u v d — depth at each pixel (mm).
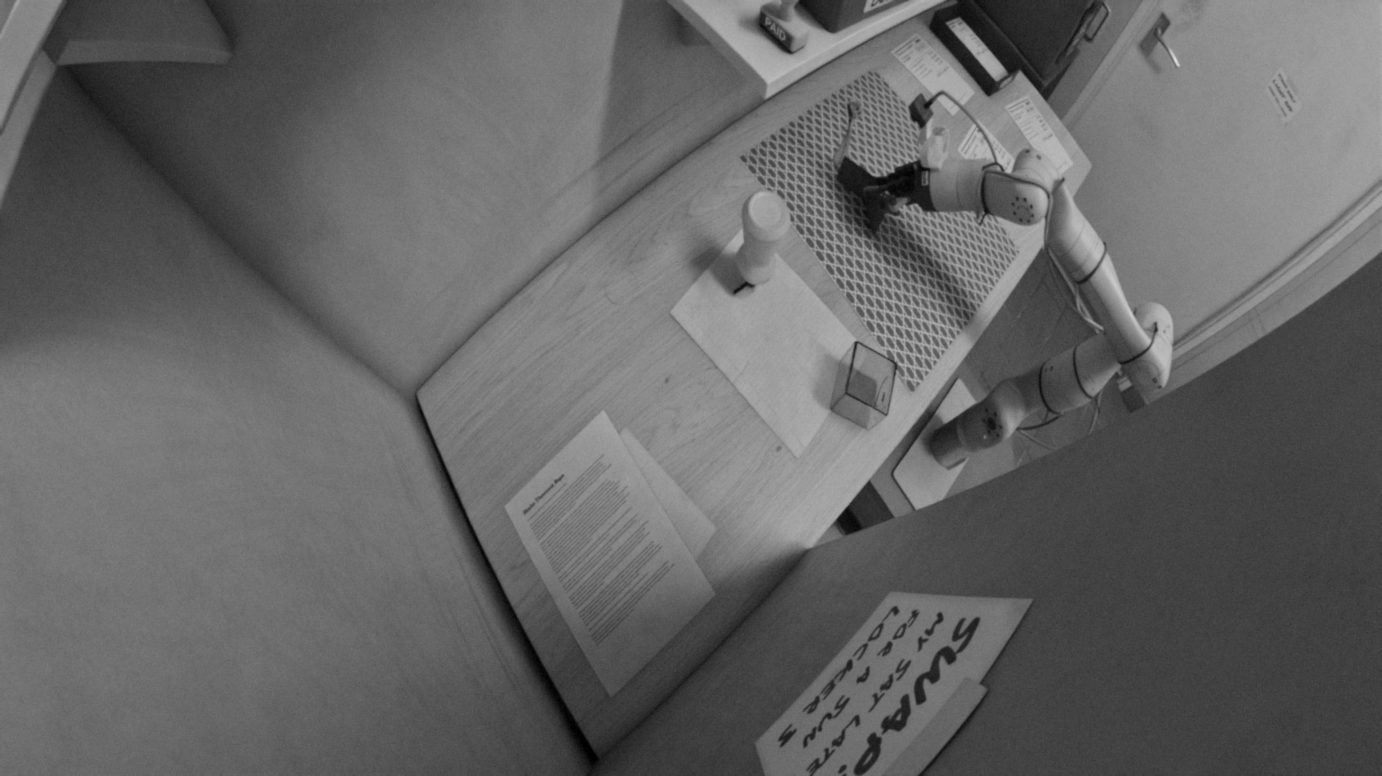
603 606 695
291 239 396
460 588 588
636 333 795
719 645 691
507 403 760
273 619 227
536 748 525
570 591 697
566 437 751
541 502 725
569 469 739
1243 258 866
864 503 1316
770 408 774
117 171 150
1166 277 1238
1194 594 71
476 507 719
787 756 222
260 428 299
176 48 129
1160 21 810
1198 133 869
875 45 1000
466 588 608
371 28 327
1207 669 56
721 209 857
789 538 730
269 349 358
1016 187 548
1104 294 533
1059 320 1706
